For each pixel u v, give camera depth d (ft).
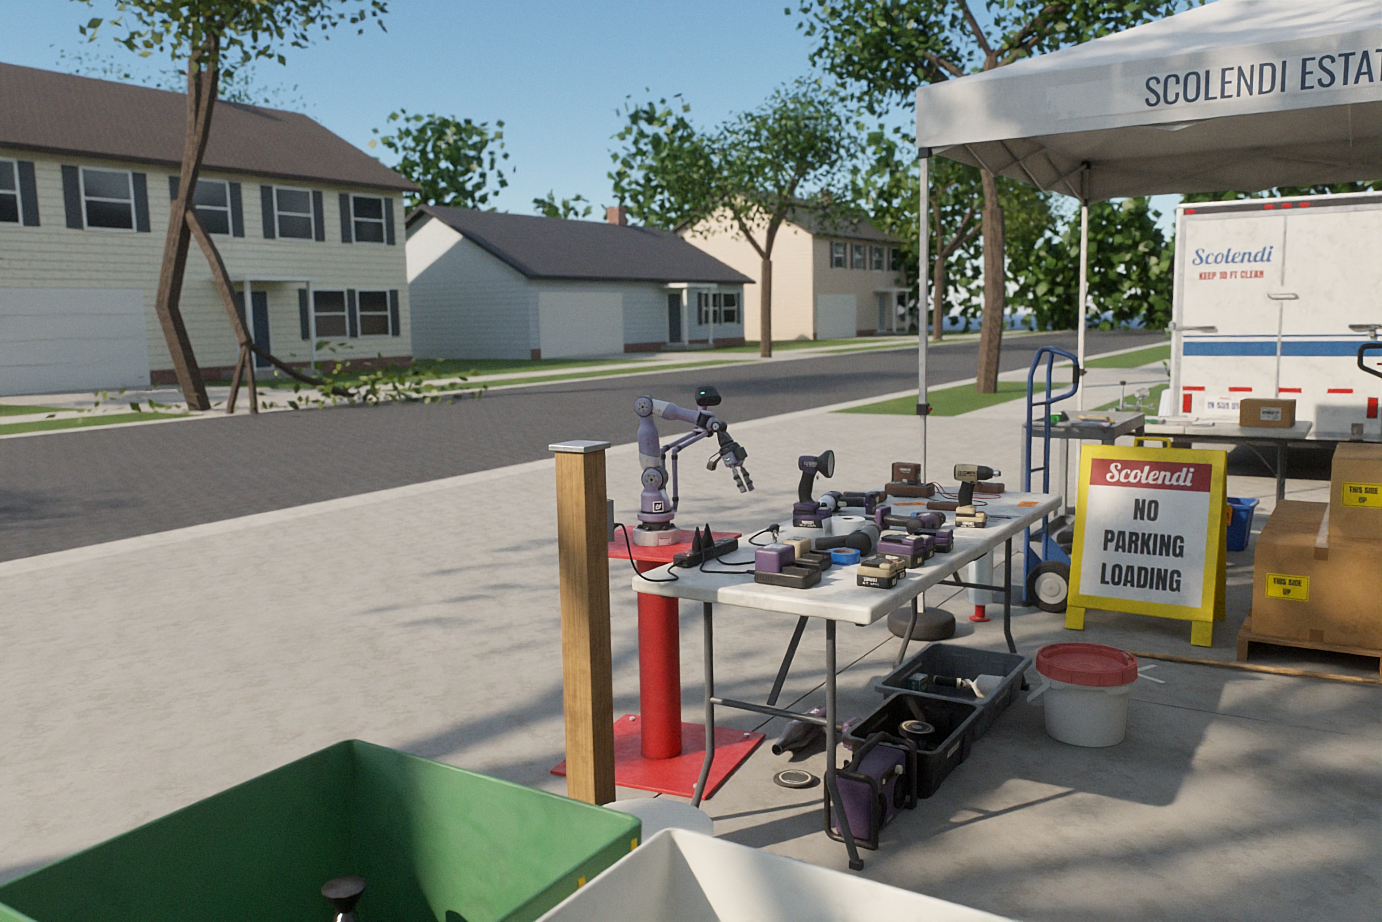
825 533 11.479
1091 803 10.546
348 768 7.151
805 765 11.566
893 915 5.172
